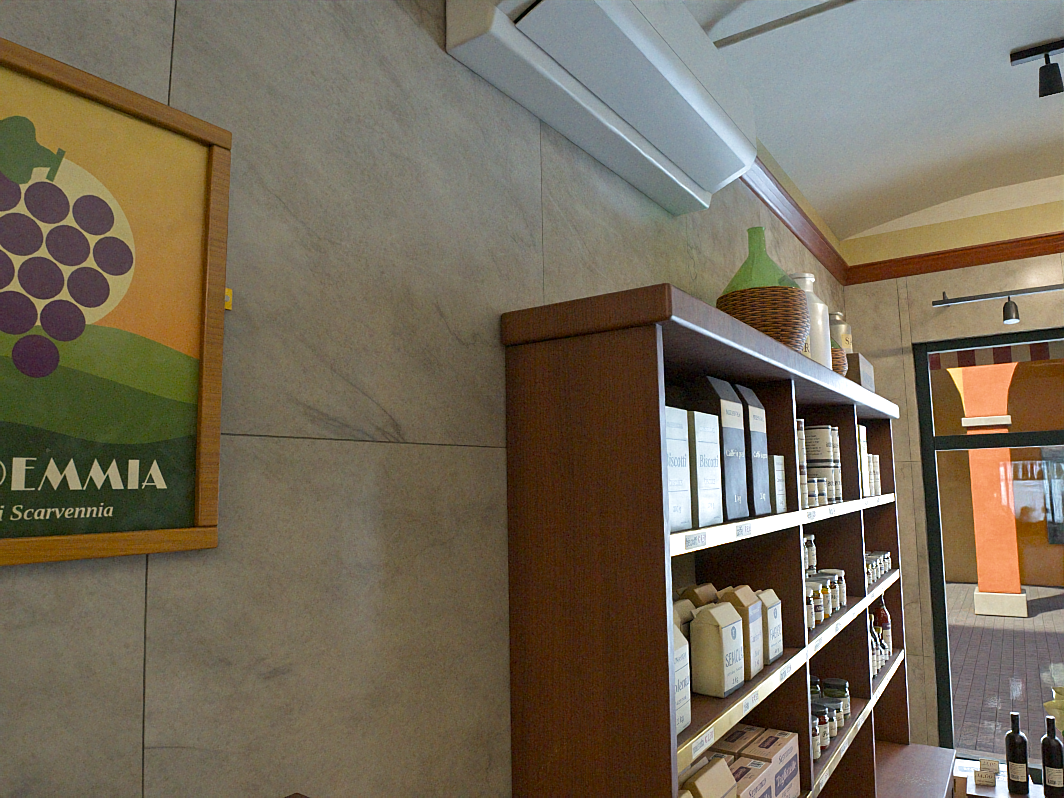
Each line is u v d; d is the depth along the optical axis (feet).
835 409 7.406
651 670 3.178
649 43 4.043
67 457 1.984
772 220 8.554
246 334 2.538
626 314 3.346
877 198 10.656
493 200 3.848
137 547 2.098
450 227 3.530
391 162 3.220
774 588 5.239
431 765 3.120
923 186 10.478
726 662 3.977
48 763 1.899
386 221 3.166
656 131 4.719
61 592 1.971
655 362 3.294
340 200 2.952
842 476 7.312
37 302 1.949
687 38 4.487
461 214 3.610
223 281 2.407
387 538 3.020
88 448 2.033
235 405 2.480
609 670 3.298
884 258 11.643
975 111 8.436
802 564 5.156
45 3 2.041
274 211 2.677
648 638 3.200
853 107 8.053
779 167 9.064
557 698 3.446
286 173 2.735
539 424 3.640
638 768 3.173
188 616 2.274
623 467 3.345
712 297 6.567
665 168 5.082
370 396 3.007
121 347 2.135
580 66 3.940
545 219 4.270
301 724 2.589
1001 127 8.842
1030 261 10.438
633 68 4.089
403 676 3.029
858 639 7.088
